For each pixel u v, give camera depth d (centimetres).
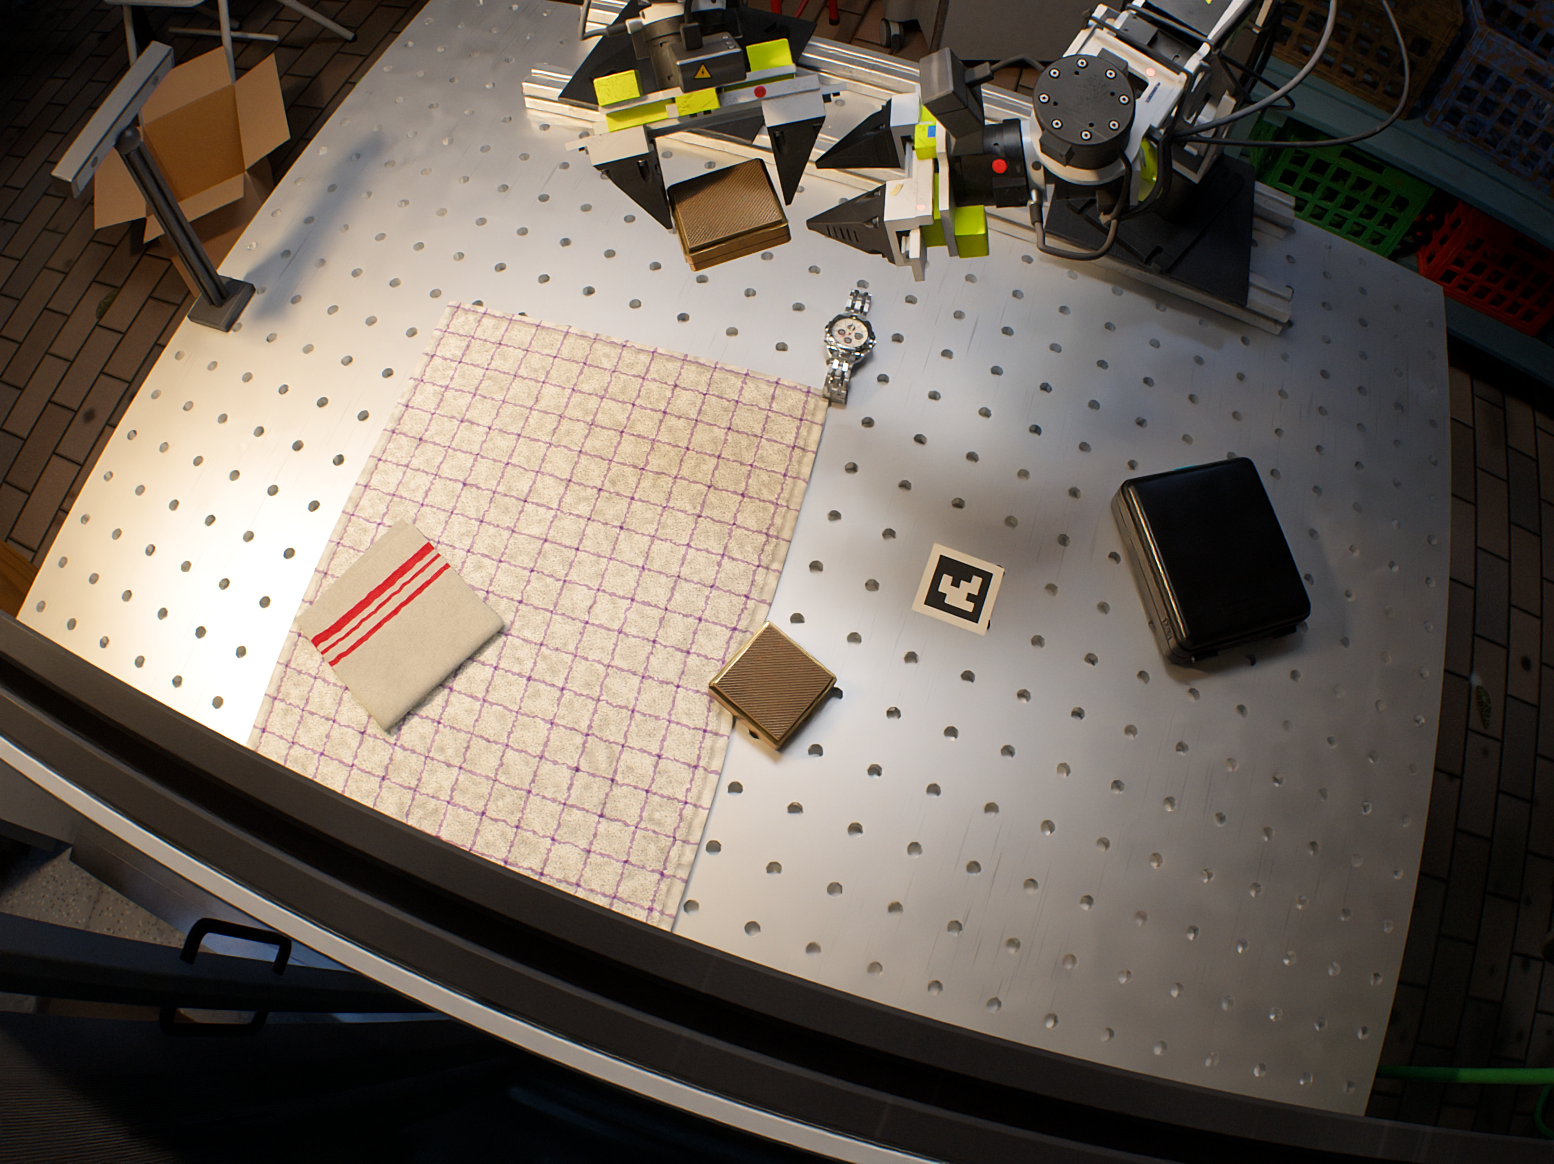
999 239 106.7
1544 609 178.7
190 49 231.5
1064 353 101.2
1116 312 103.6
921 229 64.9
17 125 223.1
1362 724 87.0
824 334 100.9
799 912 80.1
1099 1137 20.2
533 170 108.8
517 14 120.1
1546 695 171.2
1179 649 85.7
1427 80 144.5
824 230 69.1
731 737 85.5
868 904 80.4
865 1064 20.9
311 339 99.6
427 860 21.6
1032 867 81.8
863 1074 20.8
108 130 72.1
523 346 99.1
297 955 148.2
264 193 191.9
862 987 77.8
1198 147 90.4
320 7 236.4
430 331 100.1
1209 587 86.5
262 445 94.7
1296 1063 74.9
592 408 96.5
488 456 94.3
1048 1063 20.3
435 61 116.4
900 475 95.2
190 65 185.3
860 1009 20.7
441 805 81.9
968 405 98.4
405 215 106.1
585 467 94.1
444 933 21.1
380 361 98.6
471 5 121.1
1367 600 91.9
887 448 96.2
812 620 89.6
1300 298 106.1
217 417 95.9
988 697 87.4
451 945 20.9
